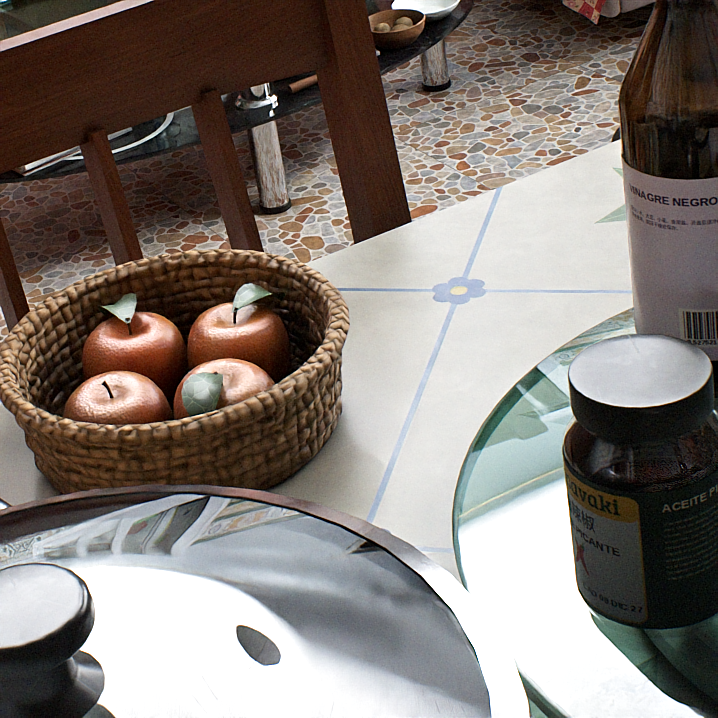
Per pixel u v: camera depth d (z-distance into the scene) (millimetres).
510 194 1196
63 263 2915
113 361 997
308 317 1019
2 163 1142
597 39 3376
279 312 1040
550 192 1189
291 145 3182
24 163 1149
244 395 932
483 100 3212
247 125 2804
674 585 713
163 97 1180
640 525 702
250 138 2896
